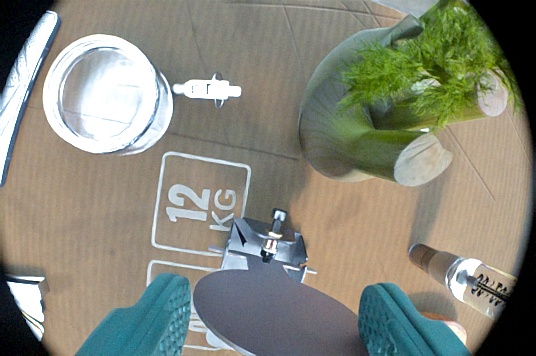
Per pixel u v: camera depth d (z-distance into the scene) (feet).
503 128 0.669
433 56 0.198
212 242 0.604
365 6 0.598
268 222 0.615
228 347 0.623
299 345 0.247
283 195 0.613
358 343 0.275
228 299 0.314
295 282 0.450
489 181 0.676
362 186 0.633
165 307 0.226
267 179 0.606
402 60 0.245
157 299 0.231
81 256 0.573
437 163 0.235
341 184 0.627
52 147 0.546
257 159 0.600
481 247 0.690
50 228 0.560
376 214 0.643
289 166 0.609
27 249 0.555
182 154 0.581
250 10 0.570
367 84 0.265
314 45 0.593
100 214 0.571
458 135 0.653
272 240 0.477
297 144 0.607
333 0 0.589
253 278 0.415
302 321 0.304
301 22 0.585
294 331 0.274
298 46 0.589
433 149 0.231
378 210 0.643
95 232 0.573
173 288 0.252
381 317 0.243
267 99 0.592
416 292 0.677
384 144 0.280
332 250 0.638
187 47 0.563
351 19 0.597
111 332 0.177
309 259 0.633
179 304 0.265
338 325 0.314
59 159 0.551
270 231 0.514
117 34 0.543
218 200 0.598
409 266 0.666
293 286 0.426
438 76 0.213
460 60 0.171
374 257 0.652
